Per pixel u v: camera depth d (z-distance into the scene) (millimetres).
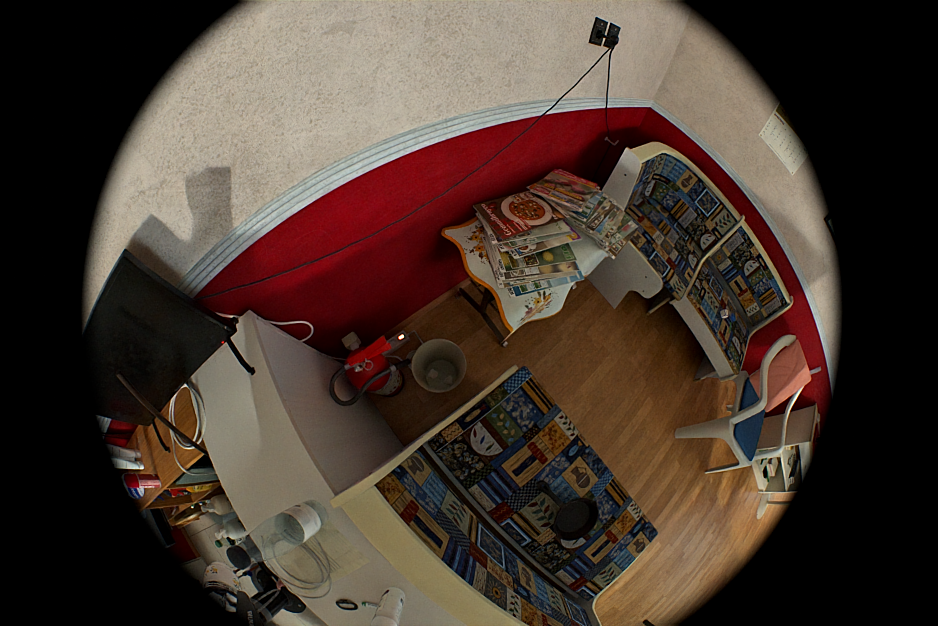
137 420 227
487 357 1275
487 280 788
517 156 779
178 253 272
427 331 1313
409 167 561
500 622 235
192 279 326
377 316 1064
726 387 1217
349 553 307
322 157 391
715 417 1133
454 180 704
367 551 314
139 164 105
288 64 197
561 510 595
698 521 825
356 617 229
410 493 452
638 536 554
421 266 986
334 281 709
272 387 423
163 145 129
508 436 724
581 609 400
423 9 223
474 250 823
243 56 132
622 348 1319
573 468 681
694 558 676
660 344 1337
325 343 934
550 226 807
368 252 718
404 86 364
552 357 1287
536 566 589
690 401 1189
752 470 895
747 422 711
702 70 481
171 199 201
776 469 717
